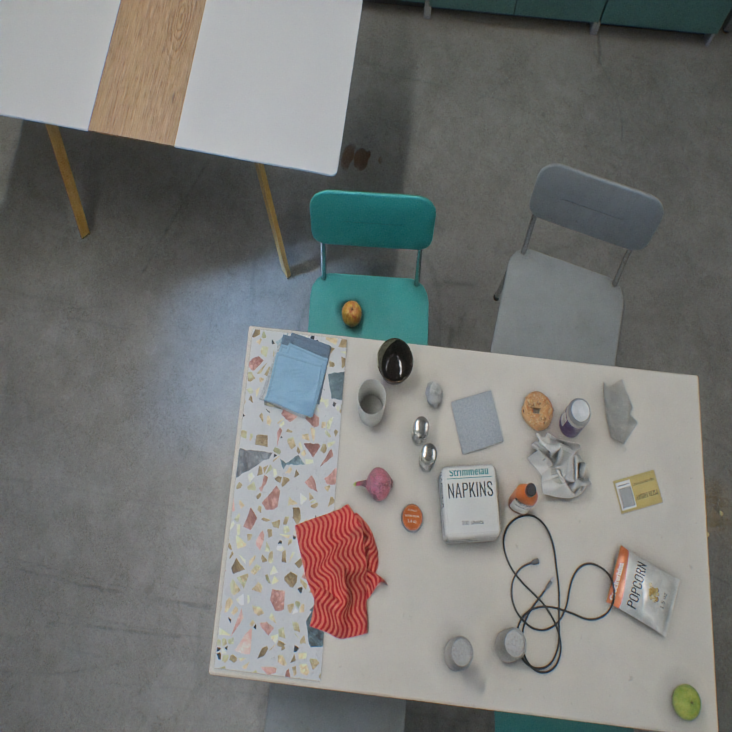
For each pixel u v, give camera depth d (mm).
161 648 2702
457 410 2166
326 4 2532
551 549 2064
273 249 3135
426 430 2056
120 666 2685
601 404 2177
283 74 2456
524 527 2080
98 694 2660
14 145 3270
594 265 3116
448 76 3369
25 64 2465
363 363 2211
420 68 3380
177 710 2646
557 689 1966
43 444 2907
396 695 1961
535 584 2038
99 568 2779
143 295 3077
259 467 2122
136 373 2986
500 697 1960
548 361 2213
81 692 2661
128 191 3209
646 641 1998
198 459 2891
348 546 2033
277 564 2049
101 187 3214
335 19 2515
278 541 2066
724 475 2876
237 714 2642
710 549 2800
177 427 2926
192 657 2694
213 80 2449
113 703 2652
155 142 2387
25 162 3247
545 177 2331
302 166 2362
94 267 3111
